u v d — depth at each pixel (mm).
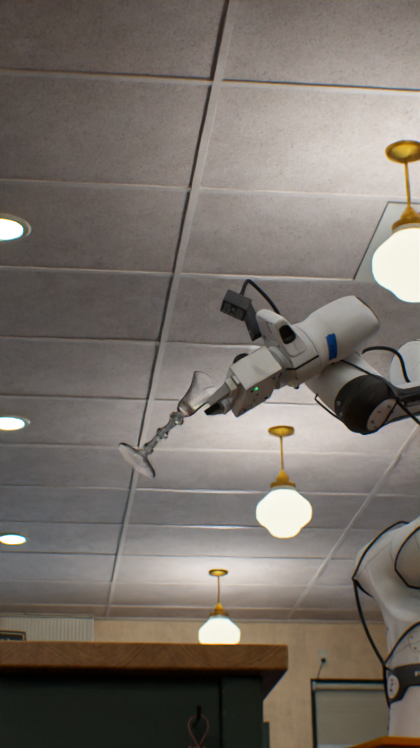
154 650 1947
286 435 6775
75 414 6604
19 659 1924
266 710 10021
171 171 4676
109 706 1958
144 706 1962
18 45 4050
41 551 8610
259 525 8178
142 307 5594
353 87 4248
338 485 7552
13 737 1929
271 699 10054
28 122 4405
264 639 10208
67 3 3881
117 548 8564
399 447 7040
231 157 4602
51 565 8887
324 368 2430
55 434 6834
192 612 9993
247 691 1970
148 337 5847
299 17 3946
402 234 4355
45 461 7174
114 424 6723
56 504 7793
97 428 6768
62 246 5133
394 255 4313
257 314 2367
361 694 10167
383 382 2391
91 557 8732
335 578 9223
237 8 3908
